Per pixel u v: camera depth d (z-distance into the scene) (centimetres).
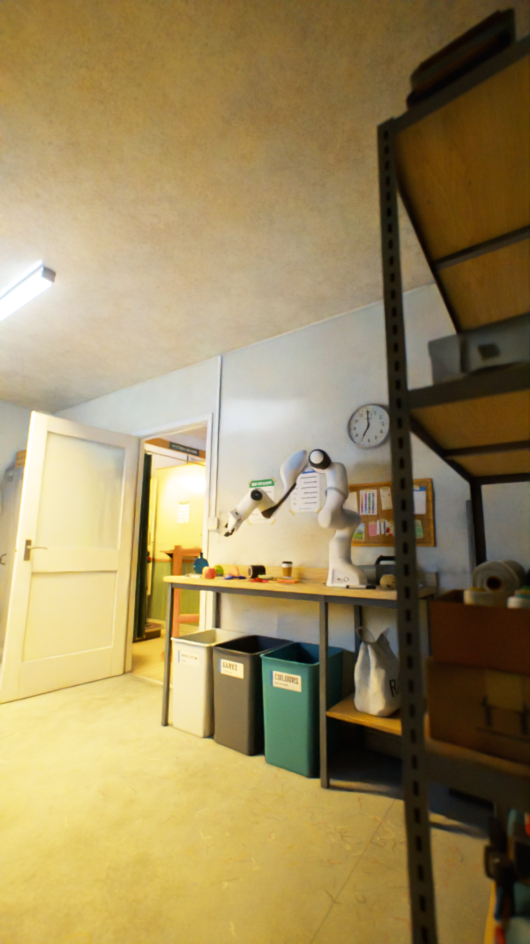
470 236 116.1
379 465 231.6
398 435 74.4
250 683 206.3
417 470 218.9
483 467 138.5
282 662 197.1
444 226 112.6
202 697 223.4
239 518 216.7
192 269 220.6
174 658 238.2
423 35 120.3
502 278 133.7
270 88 133.5
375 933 111.1
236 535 283.0
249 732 203.3
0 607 371.9
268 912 116.4
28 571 283.2
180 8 115.0
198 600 498.2
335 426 251.6
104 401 405.5
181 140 150.5
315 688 189.8
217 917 114.7
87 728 230.0
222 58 125.9
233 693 211.5
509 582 98.4
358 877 128.9
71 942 107.8
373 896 122.3
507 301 145.9
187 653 232.9
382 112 140.4
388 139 85.3
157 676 326.3
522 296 143.0
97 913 115.8
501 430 96.3
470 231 114.3
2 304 245.3
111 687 298.3
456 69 83.3
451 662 68.0
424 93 86.8
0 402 418.0
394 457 74.2
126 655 336.5
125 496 347.3
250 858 135.7
